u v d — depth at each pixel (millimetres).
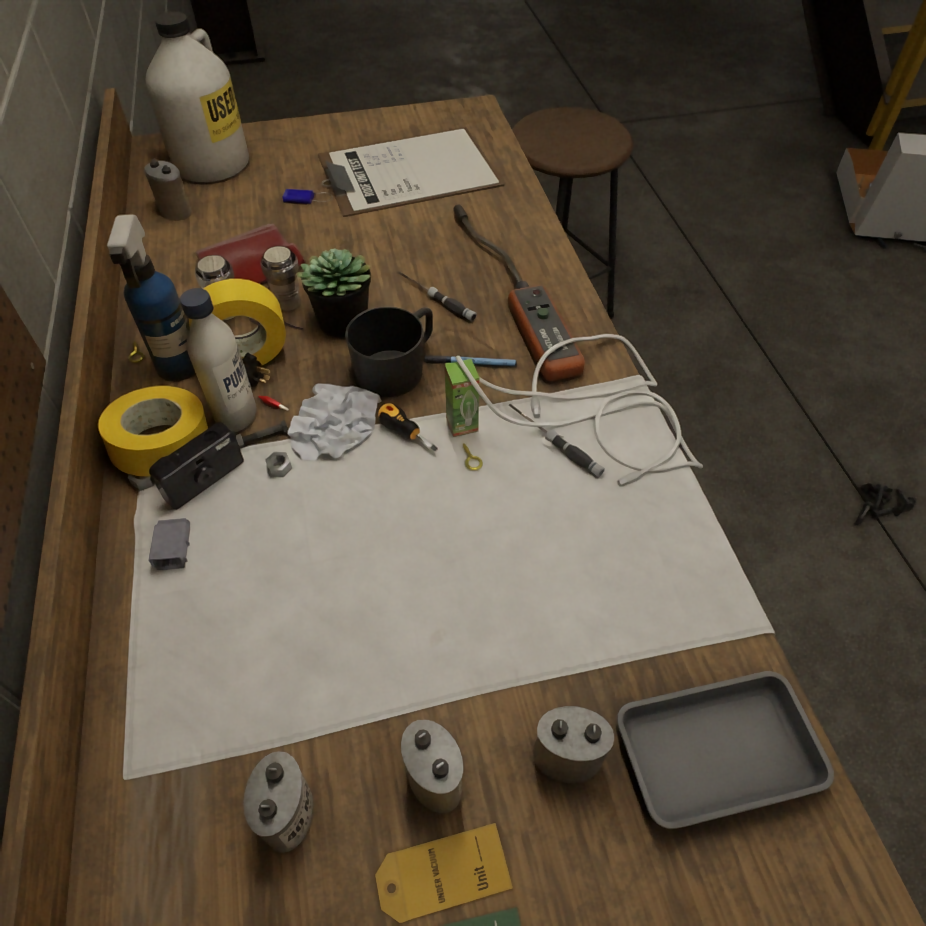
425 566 940
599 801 771
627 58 3760
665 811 761
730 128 3338
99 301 1152
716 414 2296
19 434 828
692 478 1022
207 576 933
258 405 1111
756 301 2618
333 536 968
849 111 3308
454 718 824
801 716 795
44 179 1126
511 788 779
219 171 1456
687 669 858
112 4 1814
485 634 884
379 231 1374
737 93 3534
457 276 1294
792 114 3412
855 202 2861
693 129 3334
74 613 852
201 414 1028
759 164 3157
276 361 1168
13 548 767
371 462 1043
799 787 773
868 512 2072
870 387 2363
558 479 1023
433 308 1243
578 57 3769
